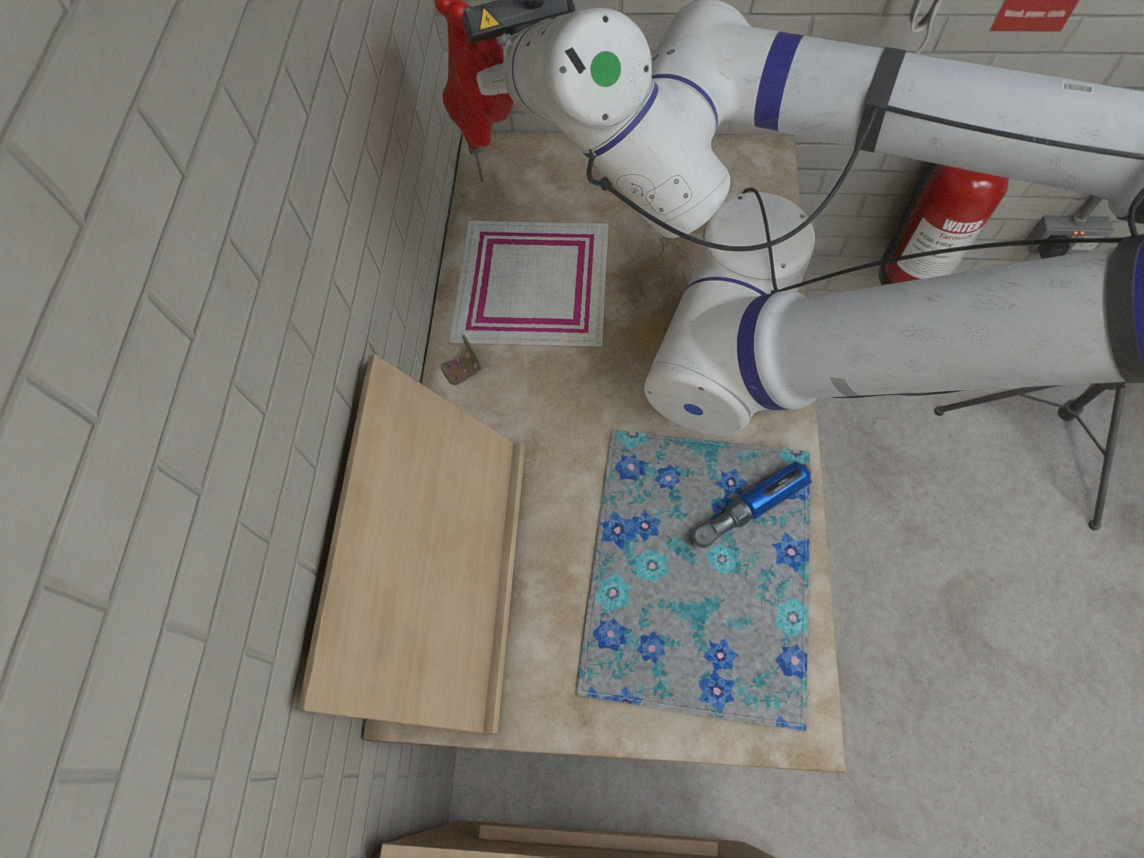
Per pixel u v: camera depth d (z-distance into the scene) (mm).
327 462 951
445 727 1020
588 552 1208
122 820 576
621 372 1344
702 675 1118
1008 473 2043
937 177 1511
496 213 1510
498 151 1580
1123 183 719
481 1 1341
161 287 600
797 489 1200
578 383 1339
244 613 753
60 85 486
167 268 607
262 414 775
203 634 680
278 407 811
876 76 760
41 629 487
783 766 1065
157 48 583
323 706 856
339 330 975
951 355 799
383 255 1137
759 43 799
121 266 551
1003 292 760
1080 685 1810
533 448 1289
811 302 947
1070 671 1824
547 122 1583
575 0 1328
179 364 628
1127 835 1675
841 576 1946
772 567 1181
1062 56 1366
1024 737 1768
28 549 474
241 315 726
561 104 689
